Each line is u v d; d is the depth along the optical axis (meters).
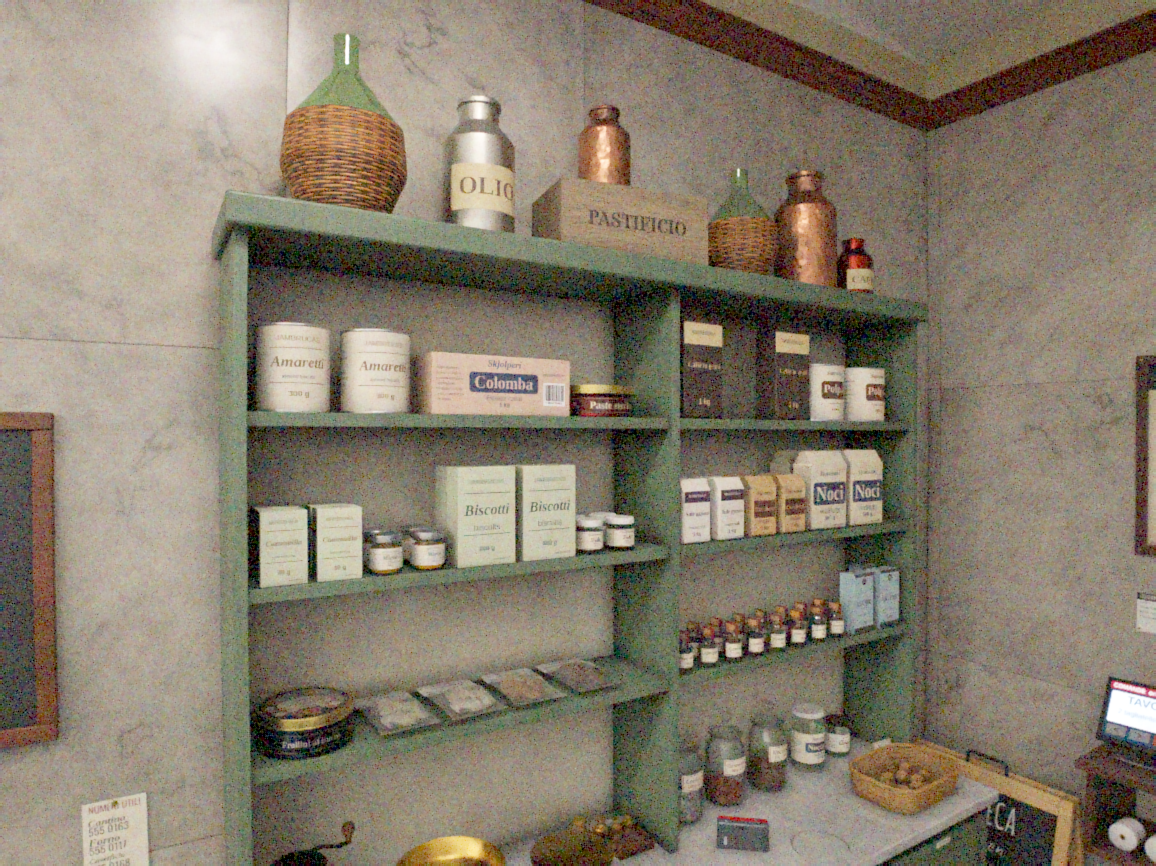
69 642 1.210
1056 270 2.149
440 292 1.550
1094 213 2.056
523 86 1.670
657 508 1.639
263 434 1.364
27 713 1.164
